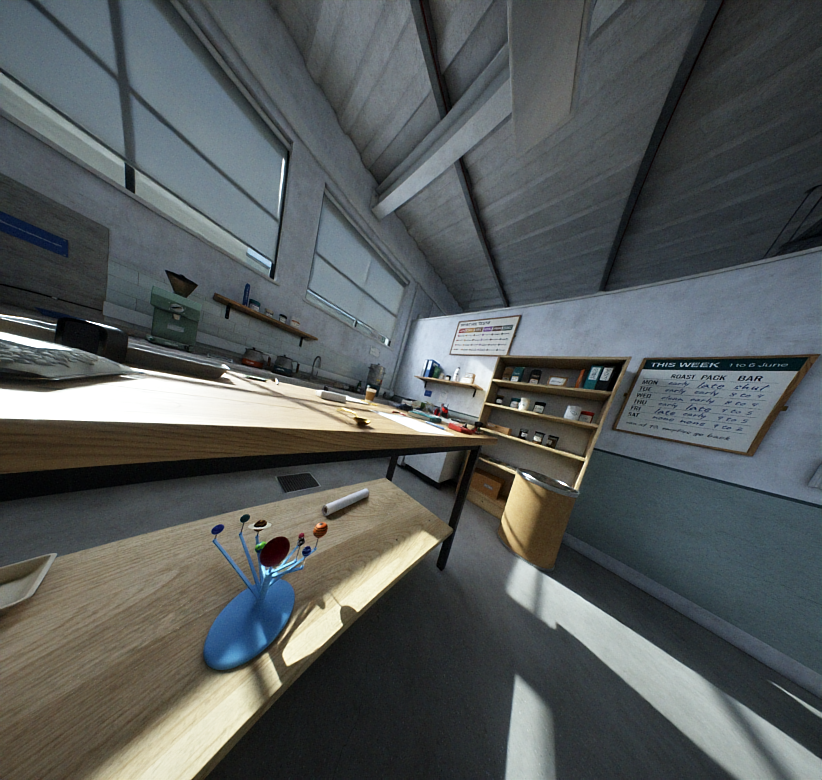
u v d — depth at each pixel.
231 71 1.744
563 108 1.257
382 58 1.808
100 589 0.562
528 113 1.292
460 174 2.232
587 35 1.110
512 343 2.448
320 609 0.596
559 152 2.011
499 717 0.721
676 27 1.532
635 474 1.698
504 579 1.264
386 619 0.863
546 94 1.230
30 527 0.965
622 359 1.589
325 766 0.563
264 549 0.519
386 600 0.934
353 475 2.069
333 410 0.507
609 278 3.090
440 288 4.079
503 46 1.647
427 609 0.949
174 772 0.380
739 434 1.467
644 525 1.649
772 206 2.216
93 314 1.502
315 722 0.608
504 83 1.543
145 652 0.476
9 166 1.317
